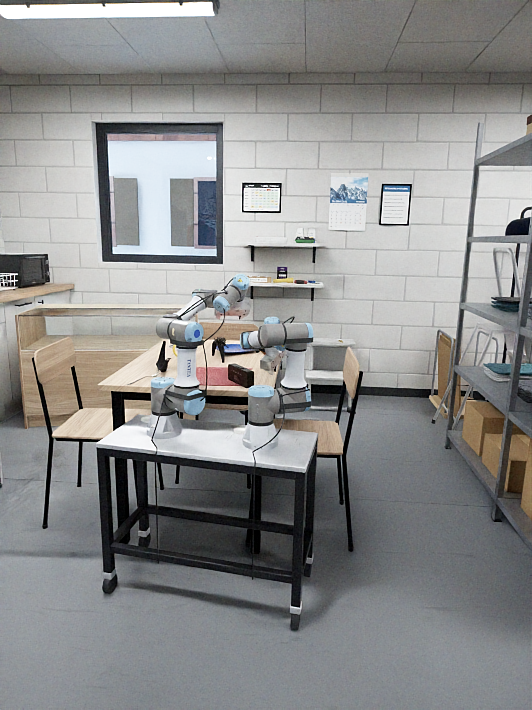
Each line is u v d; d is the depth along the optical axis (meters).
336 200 4.099
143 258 4.426
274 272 4.277
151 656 1.615
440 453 3.230
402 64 3.696
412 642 1.693
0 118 4.189
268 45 3.388
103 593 1.896
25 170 4.264
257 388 1.742
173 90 4.031
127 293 4.422
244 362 2.412
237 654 1.629
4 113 4.179
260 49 3.462
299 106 3.979
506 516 2.316
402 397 4.393
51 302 4.129
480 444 2.887
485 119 3.892
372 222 4.124
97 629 1.721
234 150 4.091
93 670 1.558
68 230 4.343
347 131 3.991
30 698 1.459
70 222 4.327
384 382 4.402
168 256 4.413
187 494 2.645
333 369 4.415
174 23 3.073
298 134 4.024
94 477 2.812
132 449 1.737
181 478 2.821
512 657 1.639
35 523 2.350
